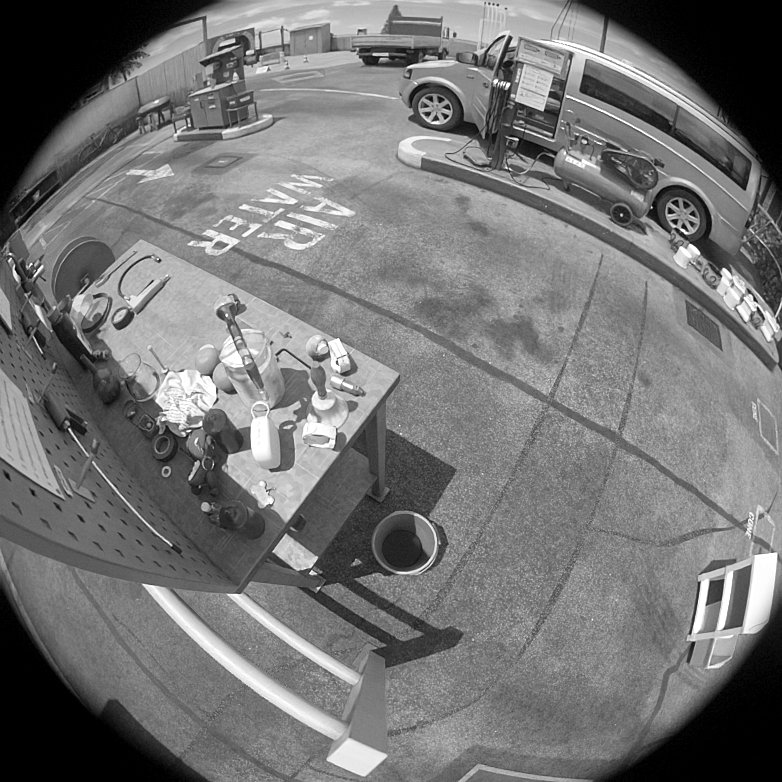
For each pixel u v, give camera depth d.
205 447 0.593
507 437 1.635
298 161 3.065
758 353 2.058
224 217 2.523
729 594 0.907
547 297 2.116
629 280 2.307
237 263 2.199
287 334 0.788
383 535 1.345
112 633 1.011
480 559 1.358
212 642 0.453
